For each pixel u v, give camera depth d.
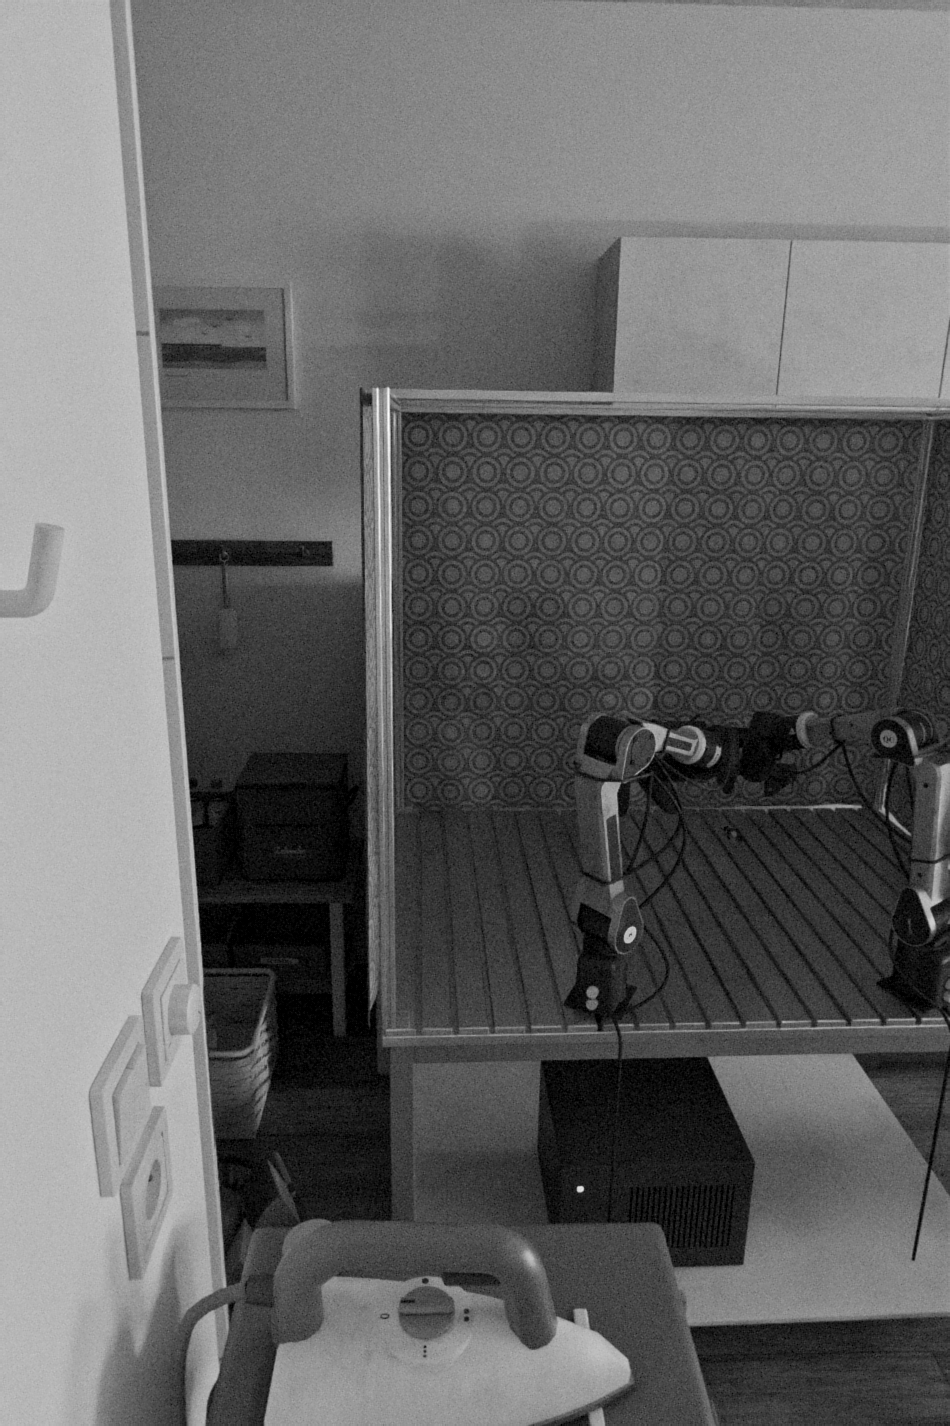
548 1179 1.819
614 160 2.464
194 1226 0.847
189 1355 0.832
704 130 2.450
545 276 2.537
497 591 2.032
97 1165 0.605
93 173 0.592
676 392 2.313
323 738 2.880
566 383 2.614
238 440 2.631
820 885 1.827
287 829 2.611
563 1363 0.636
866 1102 2.152
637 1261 0.767
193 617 2.766
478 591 2.026
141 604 0.690
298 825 2.607
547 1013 1.418
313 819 2.608
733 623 2.072
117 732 0.640
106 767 0.620
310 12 2.353
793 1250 1.762
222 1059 2.267
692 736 1.431
